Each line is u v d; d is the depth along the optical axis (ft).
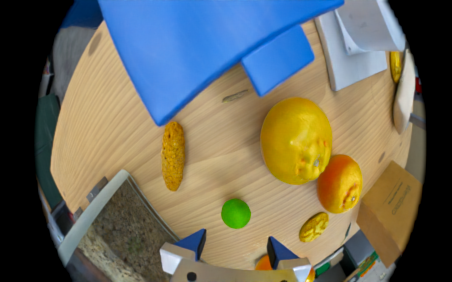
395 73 0.402
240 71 0.471
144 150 0.545
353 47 0.374
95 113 0.470
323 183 0.505
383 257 0.381
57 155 0.516
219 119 0.522
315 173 0.334
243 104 0.508
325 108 0.522
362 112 0.531
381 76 0.457
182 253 0.269
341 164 0.455
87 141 0.510
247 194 0.634
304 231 0.721
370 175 0.691
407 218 0.272
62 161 0.537
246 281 0.193
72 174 0.577
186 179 0.596
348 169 0.425
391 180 0.590
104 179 0.567
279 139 0.348
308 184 0.642
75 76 0.383
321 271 3.634
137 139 0.528
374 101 0.510
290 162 0.337
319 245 0.885
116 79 0.438
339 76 0.435
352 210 0.790
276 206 0.672
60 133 0.466
